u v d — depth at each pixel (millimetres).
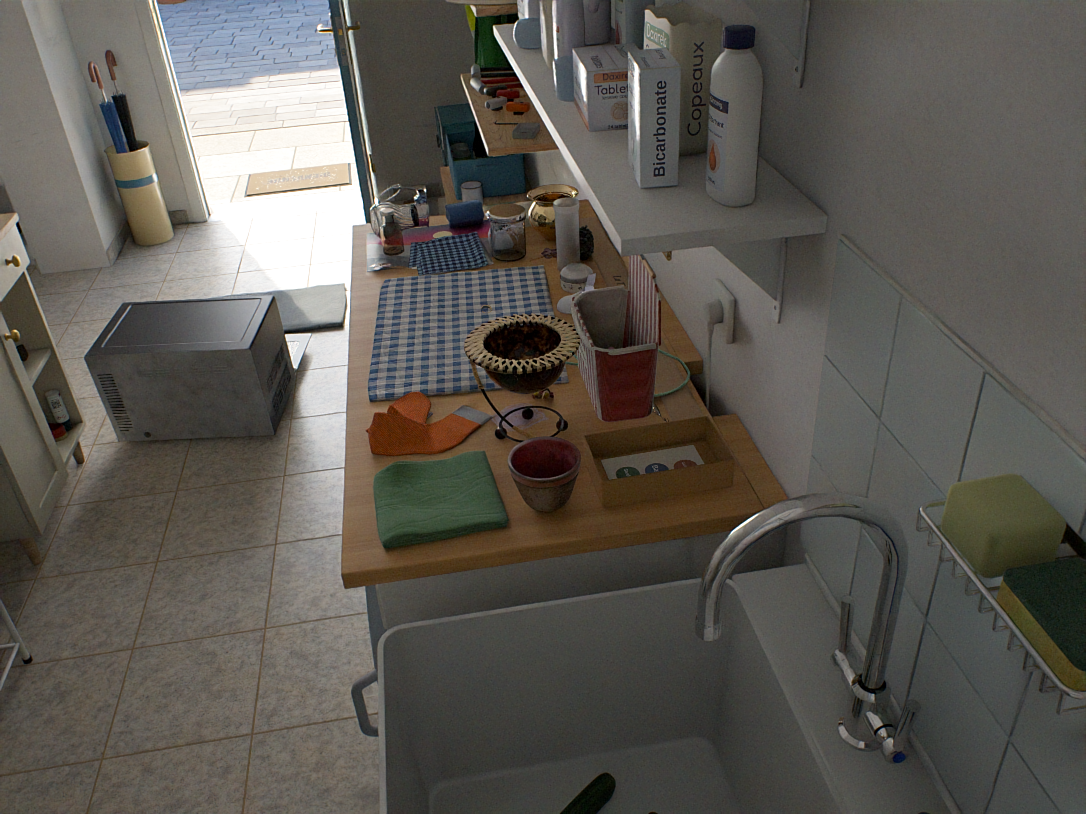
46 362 2929
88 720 2207
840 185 1055
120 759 2110
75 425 3047
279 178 5413
